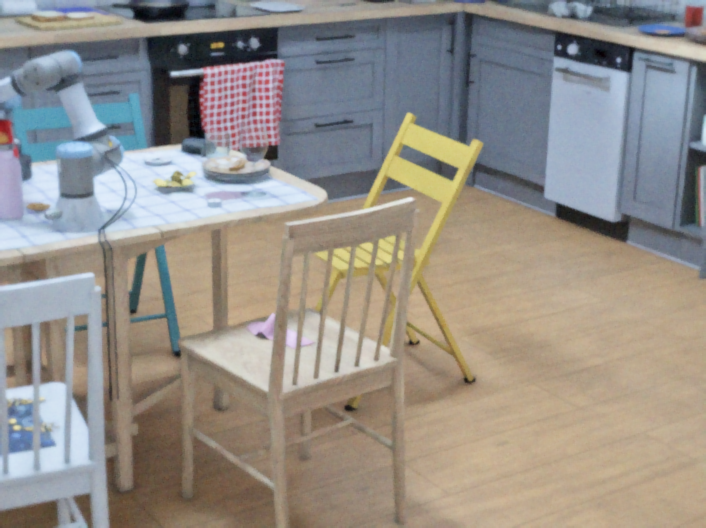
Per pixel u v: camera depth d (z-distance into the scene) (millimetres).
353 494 3581
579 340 4667
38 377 2629
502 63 6140
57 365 3347
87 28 5283
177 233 3366
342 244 3032
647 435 3961
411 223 3167
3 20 5427
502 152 6259
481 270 5364
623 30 5509
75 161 3270
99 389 2695
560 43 5754
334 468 3720
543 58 5902
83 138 3357
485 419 4041
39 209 3444
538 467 3751
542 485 3651
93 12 5573
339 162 6142
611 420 4054
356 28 5996
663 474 3728
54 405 3017
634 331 4760
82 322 4737
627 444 3901
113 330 3412
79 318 4774
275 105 5709
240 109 5645
